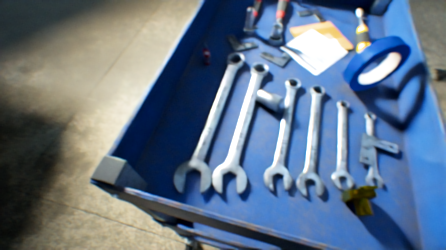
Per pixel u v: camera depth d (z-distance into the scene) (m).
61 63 1.639
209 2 0.558
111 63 1.642
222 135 0.418
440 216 0.304
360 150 0.403
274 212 0.345
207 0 0.541
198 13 0.494
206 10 0.551
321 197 0.358
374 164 0.384
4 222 1.058
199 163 0.378
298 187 0.360
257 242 0.566
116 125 1.355
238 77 0.496
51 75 1.573
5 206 1.097
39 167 1.207
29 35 1.810
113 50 1.718
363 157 0.386
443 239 0.292
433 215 0.316
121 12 1.991
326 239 0.325
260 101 0.443
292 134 0.420
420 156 0.366
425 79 0.390
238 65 0.502
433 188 0.326
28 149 1.264
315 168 0.384
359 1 0.646
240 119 0.428
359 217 0.342
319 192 0.356
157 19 1.936
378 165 0.388
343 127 0.422
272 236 0.254
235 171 0.372
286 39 0.568
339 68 0.515
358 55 0.406
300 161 0.391
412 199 0.357
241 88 0.479
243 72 0.504
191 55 0.522
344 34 0.582
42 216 1.075
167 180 0.371
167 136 0.415
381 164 0.389
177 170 0.371
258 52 0.541
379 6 0.614
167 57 0.406
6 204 1.102
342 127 0.422
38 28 1.860
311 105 0.457
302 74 0.503
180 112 0.445
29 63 1.637
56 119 1.375
